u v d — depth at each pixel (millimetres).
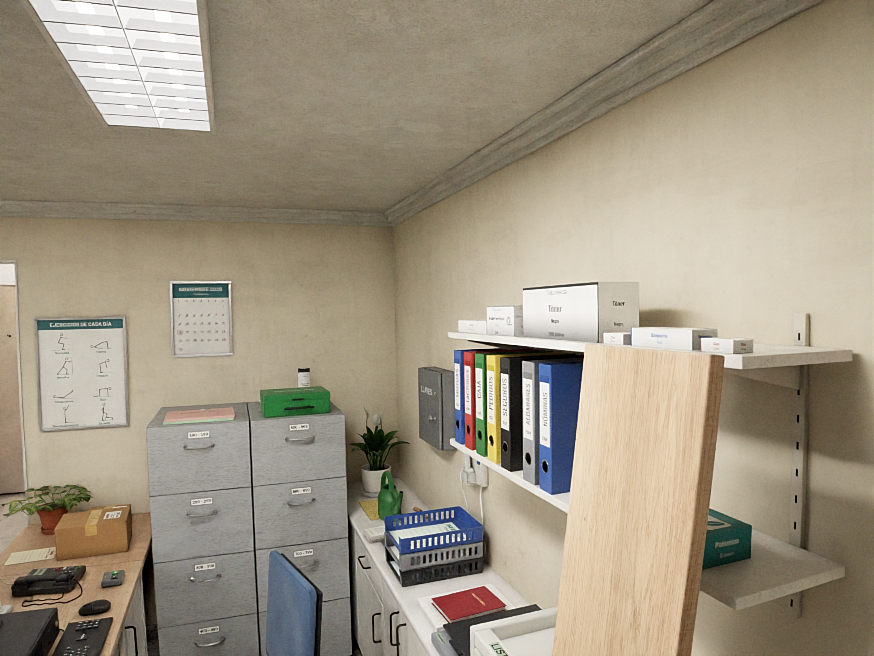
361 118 1756
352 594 3001
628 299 1222
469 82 1488
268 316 3306
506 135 1917
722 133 1158
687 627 771
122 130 1792
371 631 2587
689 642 773
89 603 2025
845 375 930
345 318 3461
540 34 1223
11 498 5537
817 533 980
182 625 2605
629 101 1431
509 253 2084
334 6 1094
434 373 2624
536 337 1443
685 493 785
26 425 2891
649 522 845
